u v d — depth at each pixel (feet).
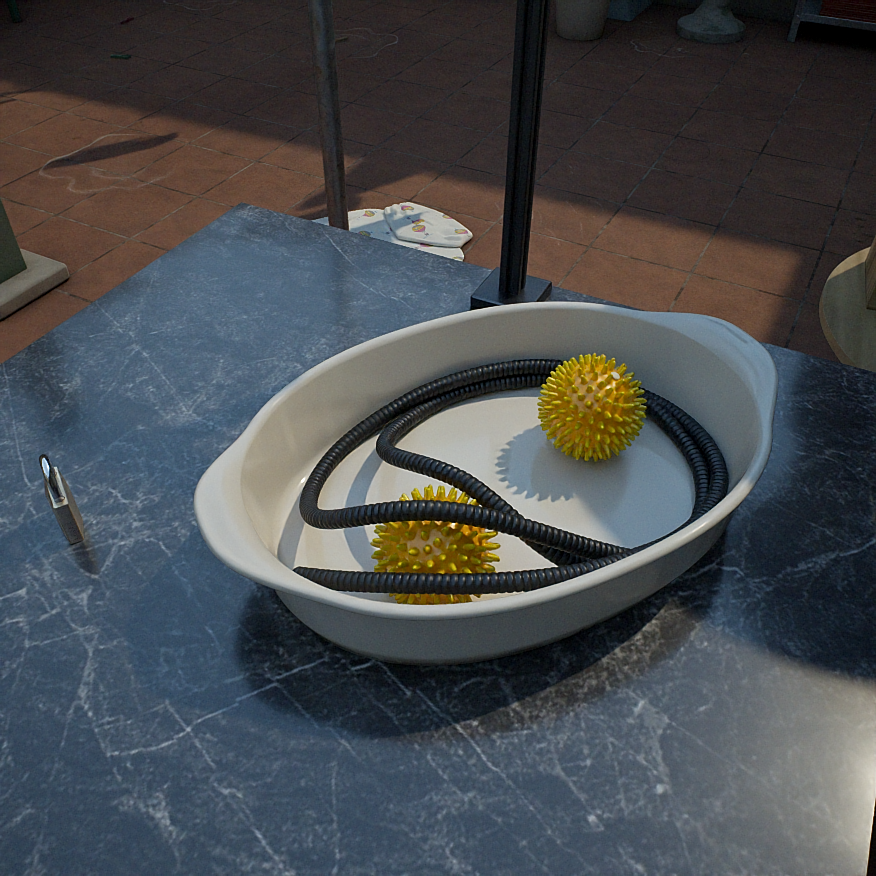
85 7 13.484
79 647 1.651
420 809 1.417
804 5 12.379
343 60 11.659
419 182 8.832
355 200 8.521
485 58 11.747
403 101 10.532
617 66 11.527
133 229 8.051
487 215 8.295
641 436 2.094
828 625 1.698
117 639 1.665
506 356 2.197
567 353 2.214
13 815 1.407
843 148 9.528
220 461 1.693
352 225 8.051
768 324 6.906
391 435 1.969
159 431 2.126
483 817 1.408
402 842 1.377
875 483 2.000
